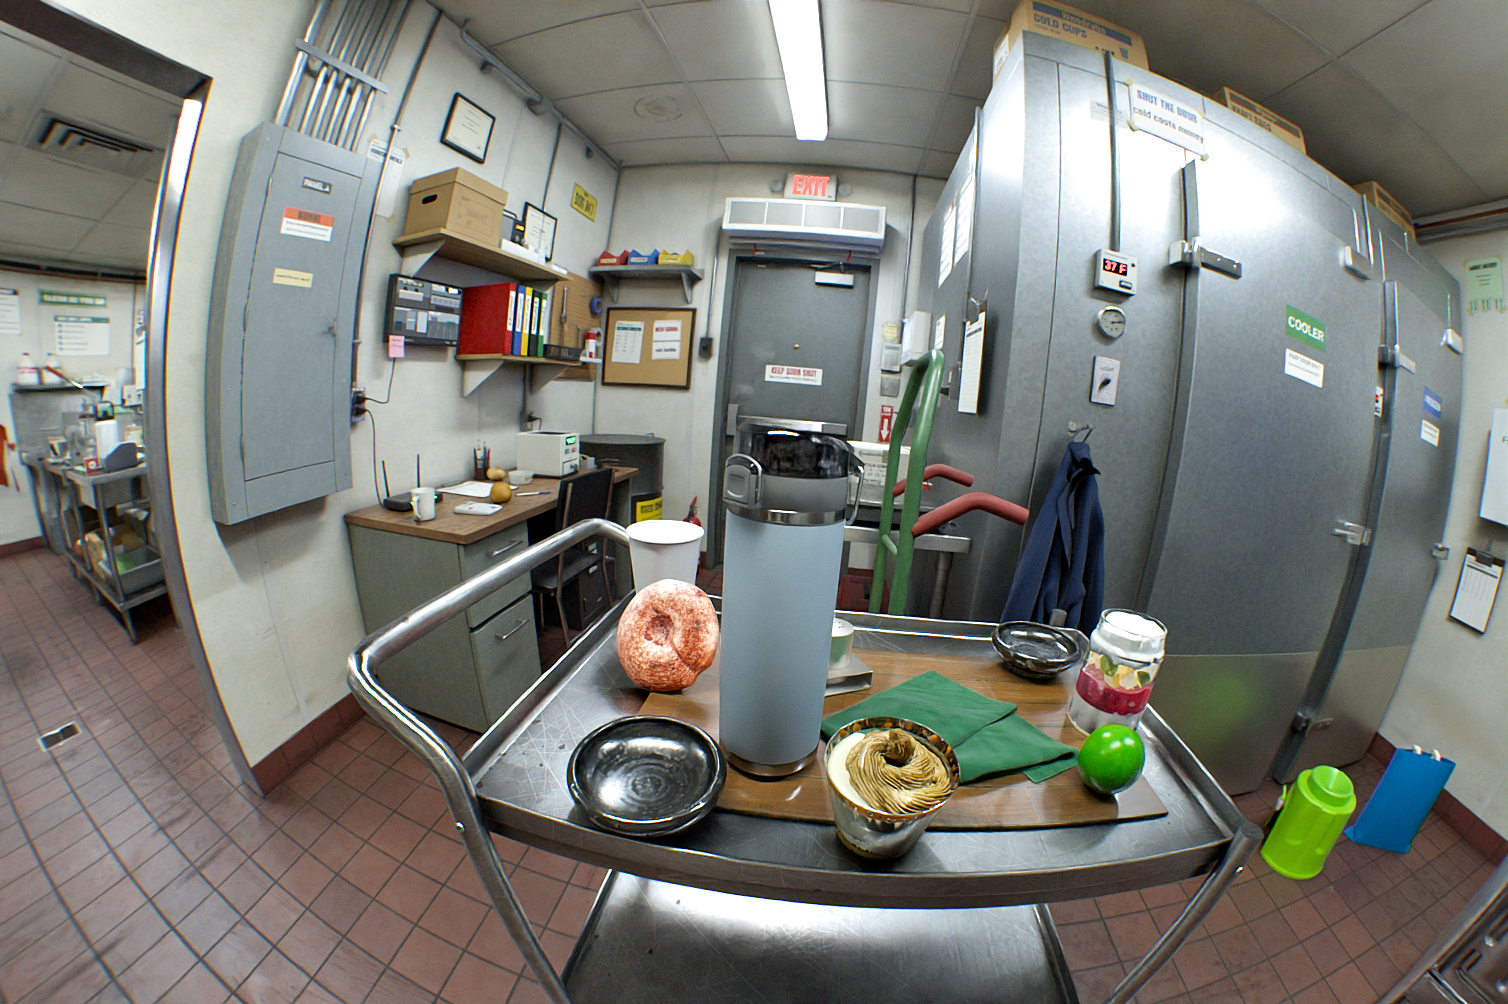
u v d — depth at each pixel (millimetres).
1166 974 751
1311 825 923
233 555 774
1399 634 1206
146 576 992
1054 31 987
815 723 361
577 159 2271
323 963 444
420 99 1045
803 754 358
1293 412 1056
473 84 1271
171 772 559
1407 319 930
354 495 1304
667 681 444
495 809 261
